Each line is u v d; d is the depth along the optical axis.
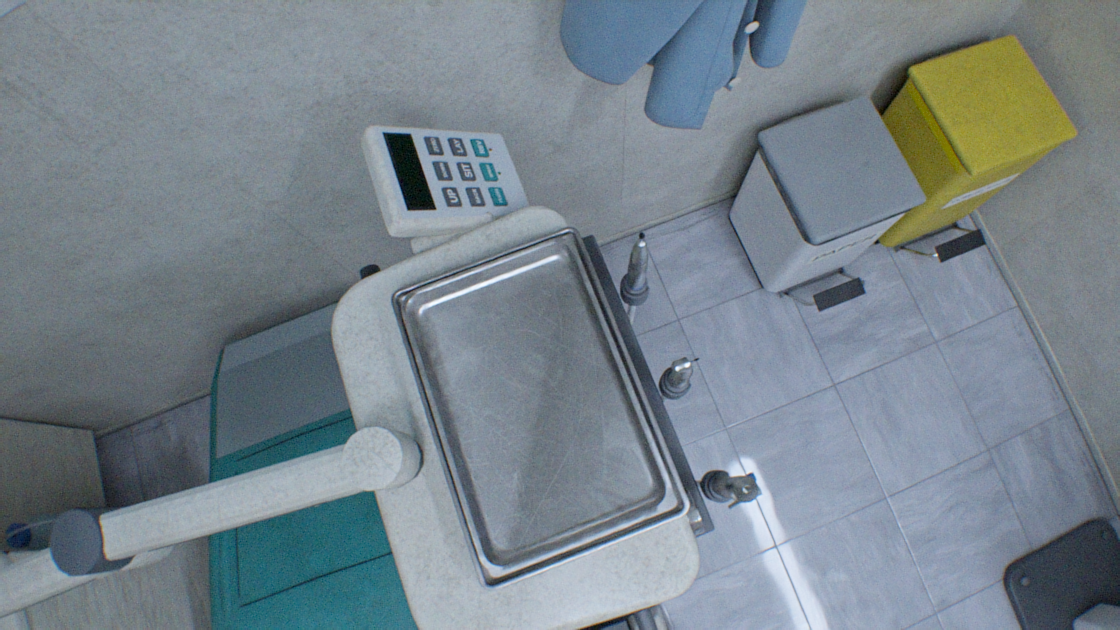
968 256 1.637
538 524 0.570
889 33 1.175
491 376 0.607
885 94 1.448
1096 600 1.367
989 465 1.498
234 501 0.537
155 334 1.210
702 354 1.599
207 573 1.261
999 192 1.532
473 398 0.602
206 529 0.537
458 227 0.681
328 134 0.867
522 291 0.628
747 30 0.722
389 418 0.626
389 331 0.649
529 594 0.578
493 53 0.841
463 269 0.628
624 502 0.572
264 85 0.733
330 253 1.189
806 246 1.275
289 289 1.262
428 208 0.654
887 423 1.537
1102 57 1.097
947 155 1.228
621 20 0.685
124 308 1.071
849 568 1.454
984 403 1.537
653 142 1.256
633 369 0.594
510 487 0.580
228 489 0.540
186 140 0.764
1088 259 1.321
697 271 1.656
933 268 1.633
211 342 1.350
